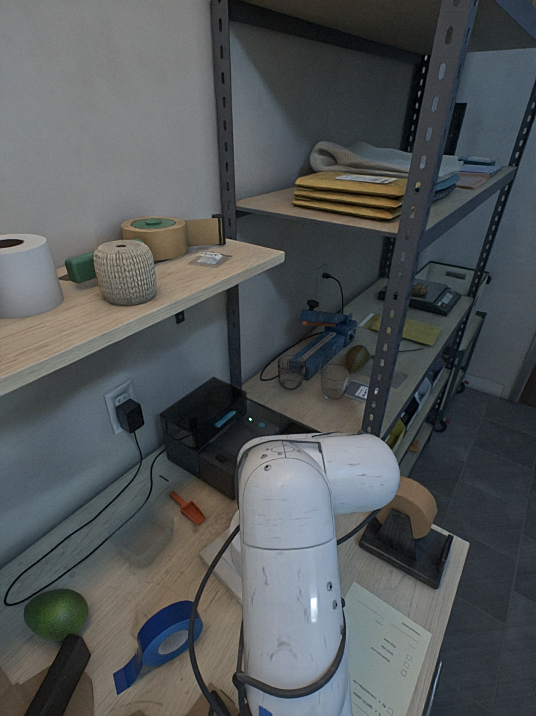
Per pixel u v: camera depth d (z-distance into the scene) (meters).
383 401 0.886
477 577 1.635
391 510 0.706
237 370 1.132
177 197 0.802
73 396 0.751
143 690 0.585
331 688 0.276
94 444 0.831
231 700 0.574
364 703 0.575
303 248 1.288
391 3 0.771
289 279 1.278
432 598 0.698
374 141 1.465
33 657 0.619
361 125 1.343
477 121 2.087
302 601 0.282
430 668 0.612
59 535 0.789
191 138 0.784
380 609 0.680
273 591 0.285
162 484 0.896
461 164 1.056
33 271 0.481
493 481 2.053
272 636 0.280
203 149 0.818
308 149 1.130
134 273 0.504
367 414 0.924
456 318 1.627
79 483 0.832
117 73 0.630
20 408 0.674
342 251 1.547
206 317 0.996
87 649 0.605
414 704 0.576
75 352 0.444
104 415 0.827
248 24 0.796
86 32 0.577
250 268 0.664
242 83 0.849
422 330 1.494
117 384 0.829
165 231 0.648
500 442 2.293
